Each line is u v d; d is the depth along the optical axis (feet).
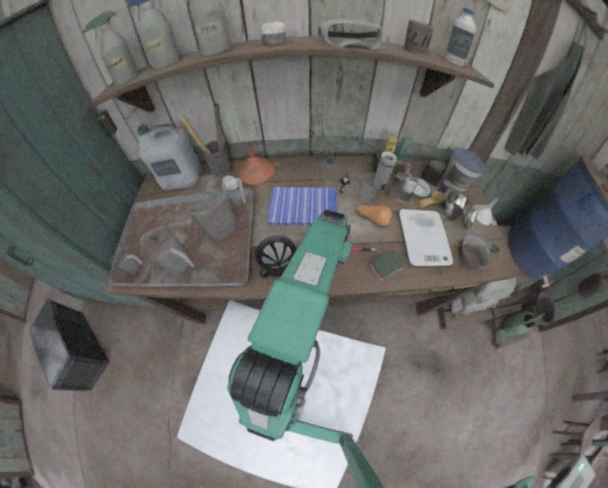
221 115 2.426
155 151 2.222
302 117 2.534
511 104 1.868
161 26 1.064
